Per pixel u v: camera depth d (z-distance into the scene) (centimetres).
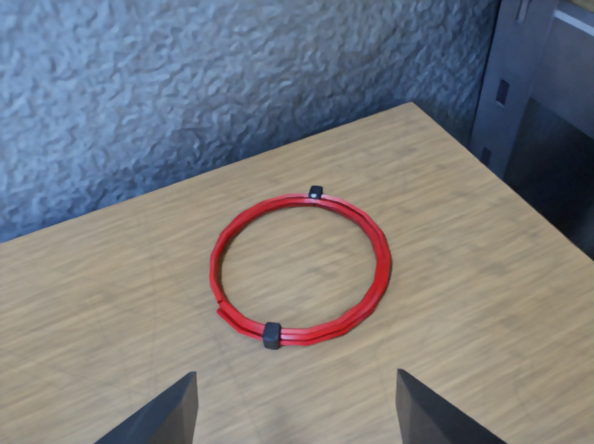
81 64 21.0
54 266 21.9
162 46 21.9
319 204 22.9
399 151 25.4
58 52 20.3
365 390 17.0
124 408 17.2
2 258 22.5
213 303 19.9
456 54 29.6
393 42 27.1
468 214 22.1
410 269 20.3
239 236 22.3
